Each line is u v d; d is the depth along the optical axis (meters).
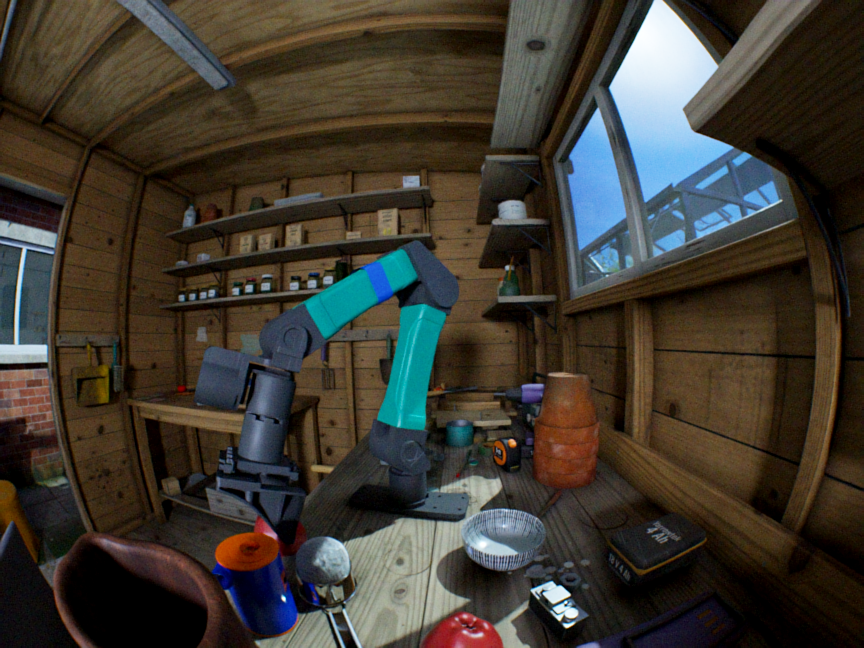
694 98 0.097
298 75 0.913
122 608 0.065
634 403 0.507
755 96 0.055
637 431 0.503
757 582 0.098
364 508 0.467
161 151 1.253
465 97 1.058
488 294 1.675
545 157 0.929
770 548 0.109
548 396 0.542
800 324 0.169
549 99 0.709
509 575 0.289
